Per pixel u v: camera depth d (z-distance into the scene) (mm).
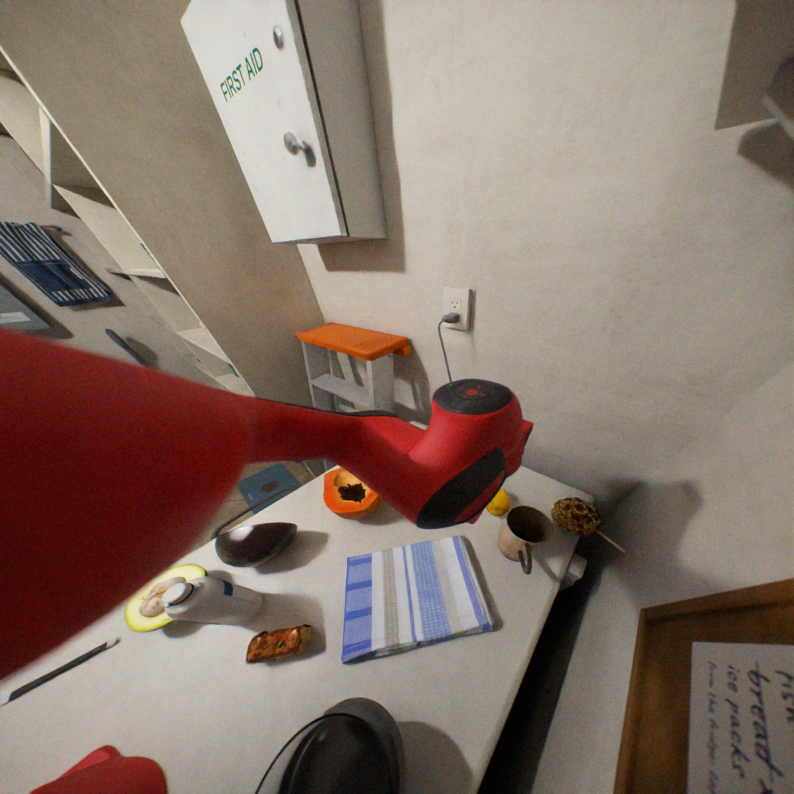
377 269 677
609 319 433
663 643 246
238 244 711
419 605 415
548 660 497
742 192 285
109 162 510
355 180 488
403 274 636
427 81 387
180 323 1177
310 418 198
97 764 282
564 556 488
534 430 691
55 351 58
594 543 660
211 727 317
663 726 199
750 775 138
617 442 564
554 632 554
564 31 290
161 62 501
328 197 479
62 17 419
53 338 1347
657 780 180
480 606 404
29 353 52
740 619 192
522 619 405
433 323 674
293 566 482
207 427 72
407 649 371
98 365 63
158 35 486
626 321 421
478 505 223
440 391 230
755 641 174
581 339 479
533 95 333
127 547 52
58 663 370
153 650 381
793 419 275
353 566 467
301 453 207
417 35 364
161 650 381
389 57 397
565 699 364
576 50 293
